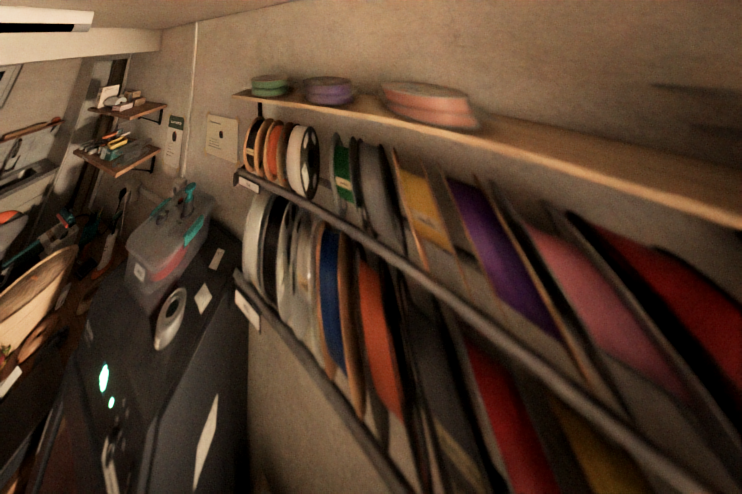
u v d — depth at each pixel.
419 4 0.739
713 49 0.519
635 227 0.525
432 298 0.563
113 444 0.687
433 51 0.694
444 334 0.562
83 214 1.737
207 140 1.235
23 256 1.505
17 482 0.906
